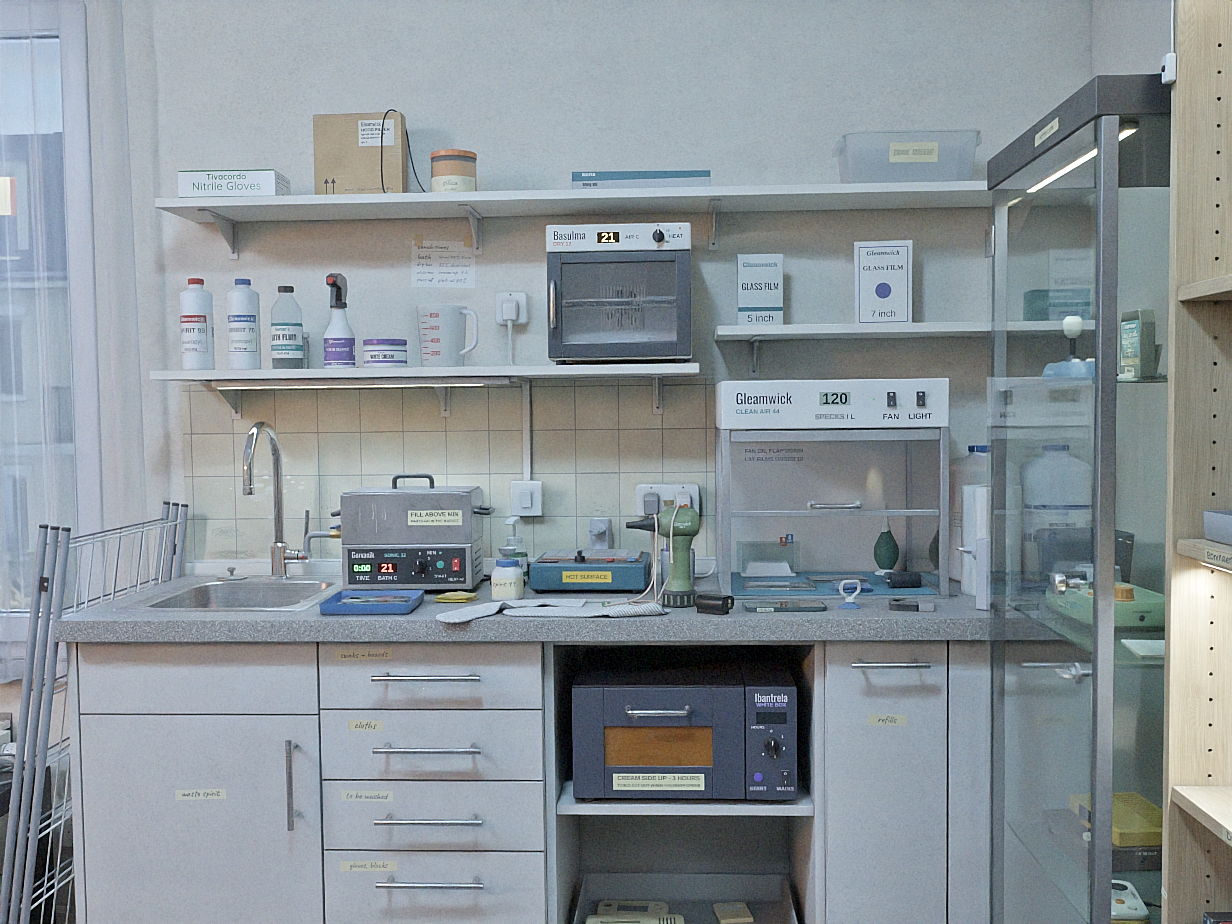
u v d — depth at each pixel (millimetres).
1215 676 1499
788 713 2240
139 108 2796
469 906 2260
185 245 2807
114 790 2283
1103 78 1514
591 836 2793
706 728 2591
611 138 2745
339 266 2792
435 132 2764
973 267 2719
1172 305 1483
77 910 2299
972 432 2739
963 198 2596
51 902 2727
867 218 2725
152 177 2803
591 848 2795
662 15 2725
